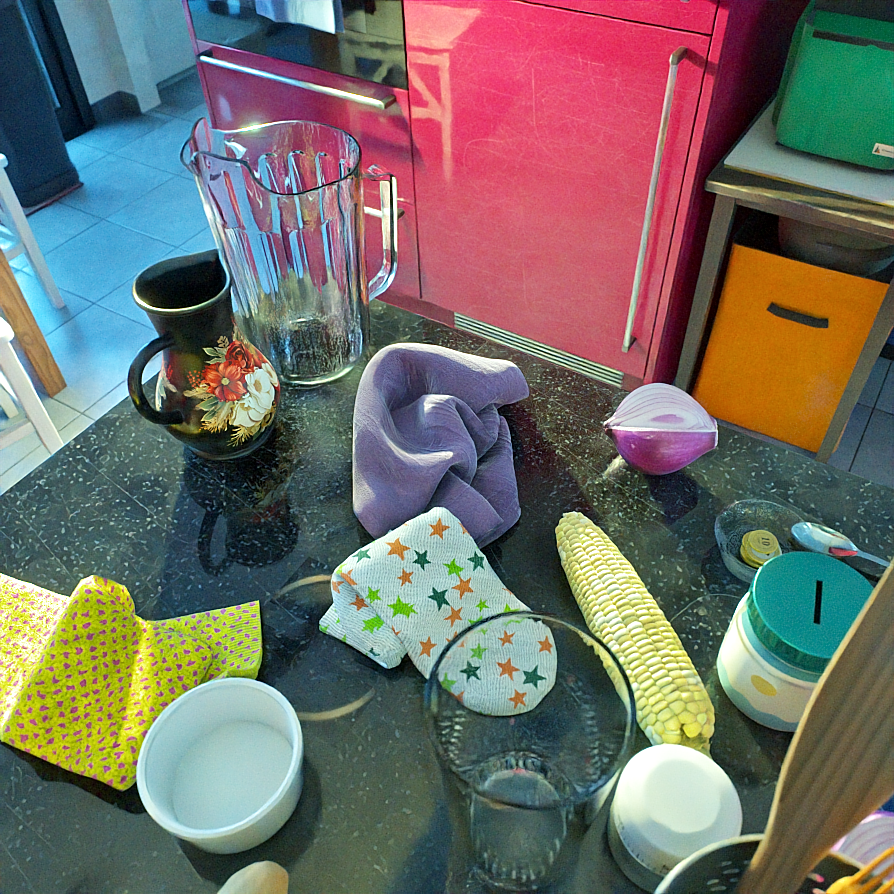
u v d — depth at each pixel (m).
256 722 0.503
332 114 1.831
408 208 1.888
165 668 0.504
